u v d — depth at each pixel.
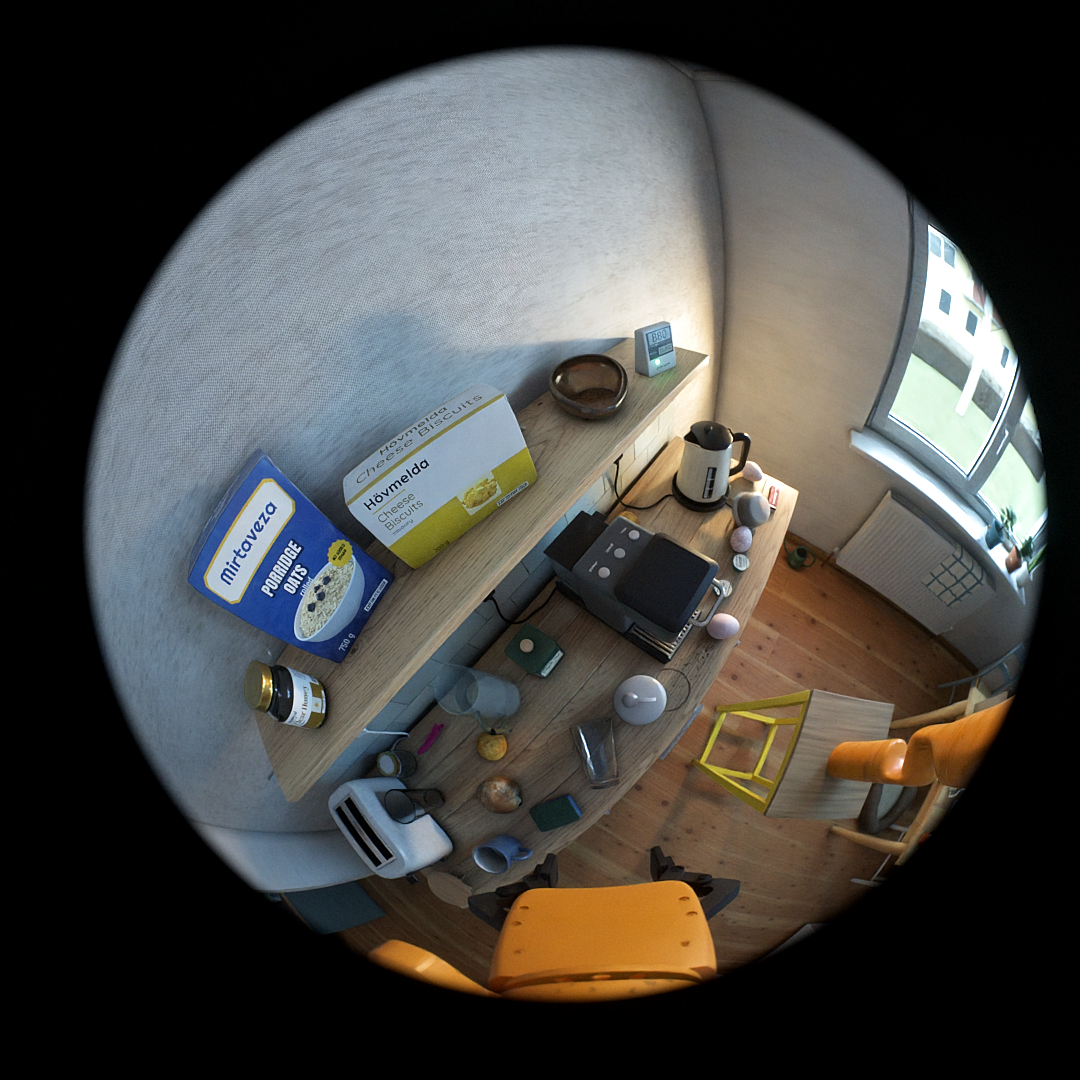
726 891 0.054
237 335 0.123
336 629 0.261
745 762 0.968
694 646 0.625
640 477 0.995
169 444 0.097
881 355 0.554
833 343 0.700
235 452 0.177
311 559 0.224
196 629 0.160
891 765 0.157
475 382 0.390
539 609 0.751
